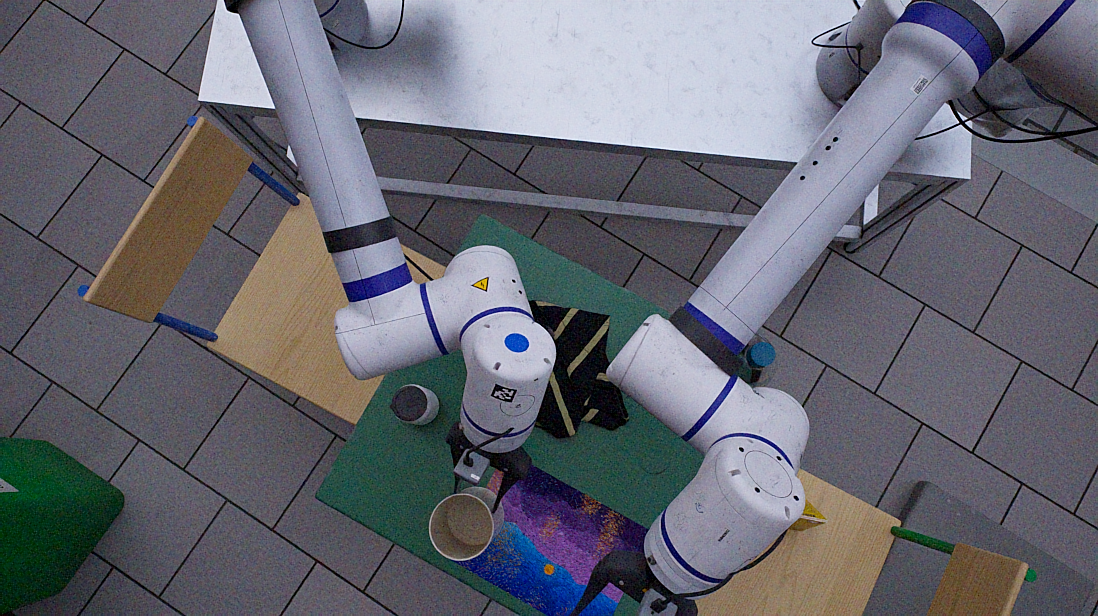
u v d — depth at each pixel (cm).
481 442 95.6
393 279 94.2
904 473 205.2
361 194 91.4
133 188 219.5
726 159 159.0
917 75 81.0
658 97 158.8
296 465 206.1
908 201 176.8
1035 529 202.6
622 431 133.9
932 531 196.8
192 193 139.4
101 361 211.1
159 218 135.0
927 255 215.4
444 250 216.1
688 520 77.4
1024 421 207.4
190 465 206.2
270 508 204.2
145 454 206.8
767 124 157.7
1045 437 206.7
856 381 209.4
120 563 202.0
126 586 201.0
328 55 89.4
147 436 207.6
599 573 89.5
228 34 161.5
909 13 82.7
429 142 221.6
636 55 160.4
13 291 214.5
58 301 214.0
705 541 76.1
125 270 133.2
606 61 160.2
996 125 135.9
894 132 81.9
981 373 209.7
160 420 208.3
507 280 96.5
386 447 133.6
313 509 204.1
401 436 133.9
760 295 84.4
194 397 209.3
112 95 224.4
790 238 83.4
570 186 219.2
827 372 209.9
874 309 212.8
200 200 142.0
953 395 208.7
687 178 219.5
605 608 128.9
